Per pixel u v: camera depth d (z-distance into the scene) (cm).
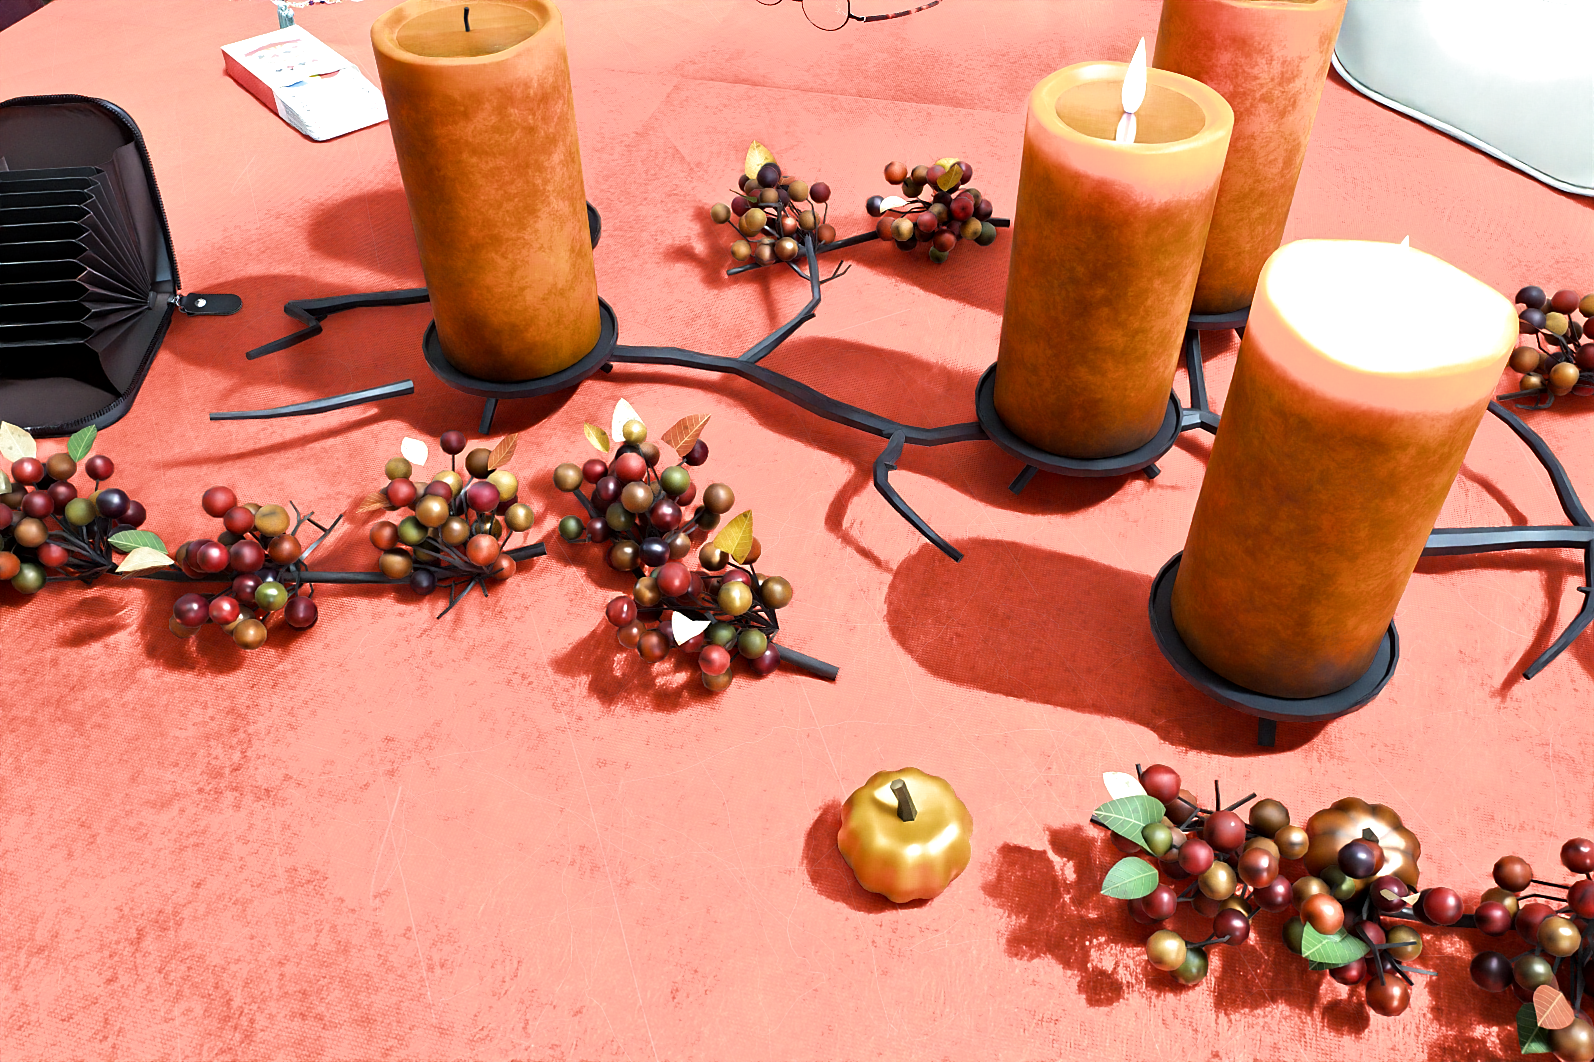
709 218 76.2
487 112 50.2
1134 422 54.5
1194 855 38.7
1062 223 48.7
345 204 77.6
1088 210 47.7
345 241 74.5
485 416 60.9
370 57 93.1
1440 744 48.1
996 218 74.1
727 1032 40.1
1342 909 39.3
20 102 64.4
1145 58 92.6
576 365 60.0
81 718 49.1
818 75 90.5
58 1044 39.8
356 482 59.1
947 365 65.5
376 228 75.5
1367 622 43.8
